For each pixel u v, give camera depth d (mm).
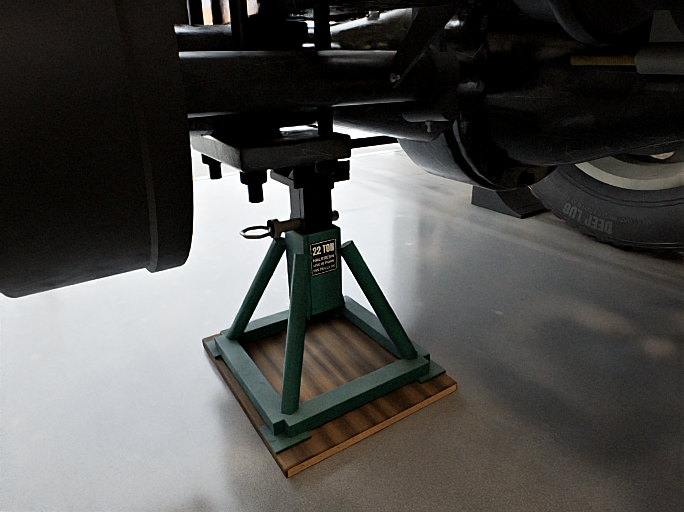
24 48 303
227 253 1410
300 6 418
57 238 381
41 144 327
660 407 729
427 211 1770
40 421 732
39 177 338
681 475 603
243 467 643
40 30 306
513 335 945
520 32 645
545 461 638
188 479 624
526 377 816
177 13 778
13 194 335
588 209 1381
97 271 459
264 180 565
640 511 556
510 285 1161
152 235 435
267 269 784
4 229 349
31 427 719
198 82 410
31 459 657
